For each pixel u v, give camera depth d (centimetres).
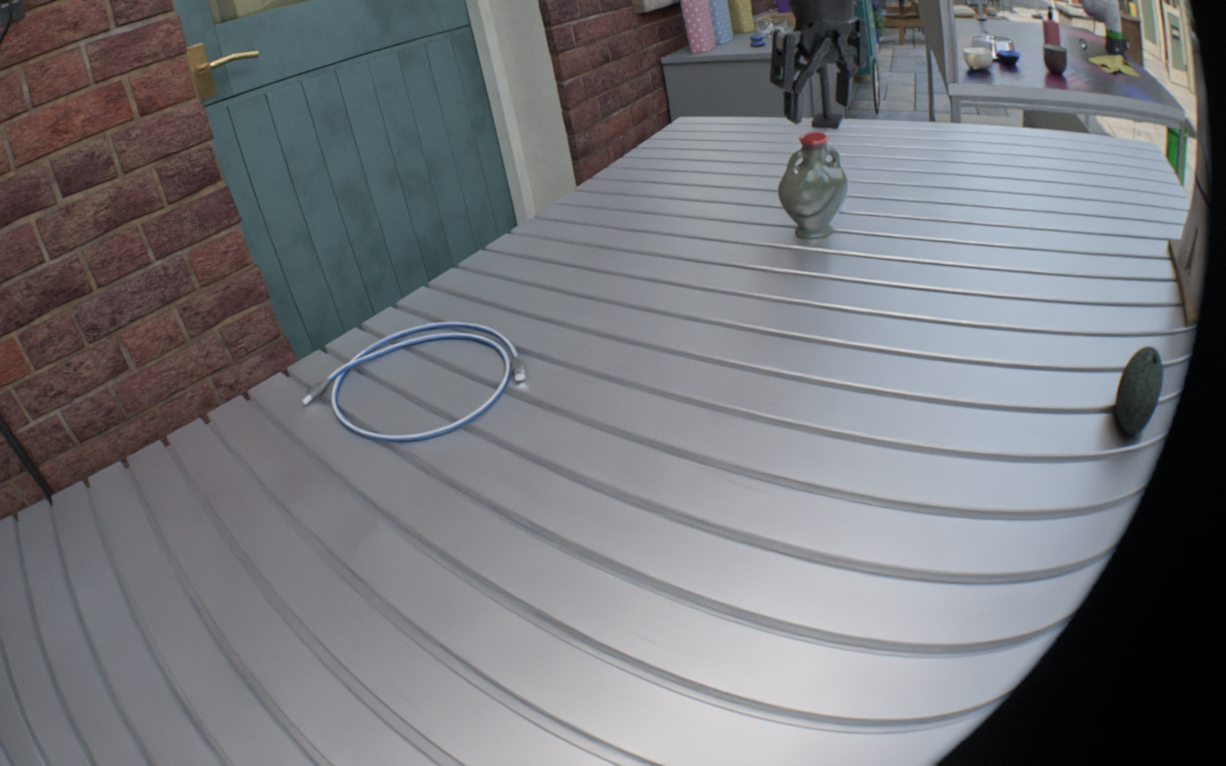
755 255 58.9
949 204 52.4
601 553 29.7
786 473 30.2
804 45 48.7
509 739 17.5
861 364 36.5
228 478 43.8
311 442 47.6
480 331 60.4
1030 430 19.0
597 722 17.4
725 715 14.8
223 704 20.3
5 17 61.9
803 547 23.8
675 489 32.9
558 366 51.0
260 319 95.3
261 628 27.3
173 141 83.6
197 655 24.4
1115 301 19.2
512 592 28.4
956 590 13.1
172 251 84.3
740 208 71.2
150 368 81.3
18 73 65.0
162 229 83.0
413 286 150.5
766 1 275.8
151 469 45.8
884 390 32.7
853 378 35.5
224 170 114.5
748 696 15.4
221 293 90.4
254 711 20.1
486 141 165.6
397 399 51.9
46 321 69.3
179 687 21.2
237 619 28.0
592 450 39.3
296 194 126.6
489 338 59.3
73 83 71.4
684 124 115.4
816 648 16.3
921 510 21.4
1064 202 37.6
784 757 9.8
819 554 22.8
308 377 58.7
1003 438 20.6
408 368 56.7
